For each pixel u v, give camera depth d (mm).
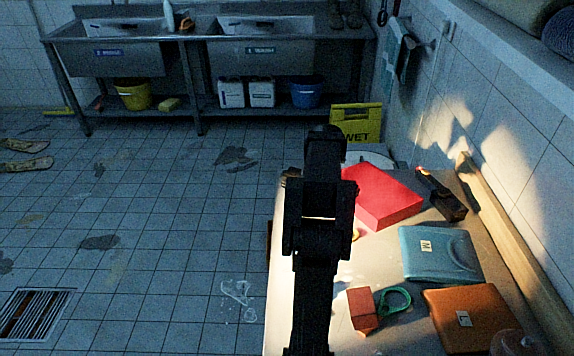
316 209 506
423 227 977
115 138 3030
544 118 800
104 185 2541
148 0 2843
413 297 840
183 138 3005
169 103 2974
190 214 2295
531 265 809
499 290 848
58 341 1653
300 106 2936
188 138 3003
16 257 2047
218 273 1935
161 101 3125
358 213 1031
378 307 808
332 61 3125
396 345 752
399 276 886
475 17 524
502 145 966
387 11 2221
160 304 1794
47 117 3349
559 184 753
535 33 437
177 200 2402
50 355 1603
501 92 971
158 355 1594
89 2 2867
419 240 940
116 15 2911
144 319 1731
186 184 2531
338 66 3153
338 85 3271
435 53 1443
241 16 2846
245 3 2822
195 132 3075
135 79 3041
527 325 779
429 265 880
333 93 3172
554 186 768
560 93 346
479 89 1090
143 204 2377
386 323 791
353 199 474
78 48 2583
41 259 2032
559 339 719
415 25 1689
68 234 2179
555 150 766
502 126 966
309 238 483
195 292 1845
